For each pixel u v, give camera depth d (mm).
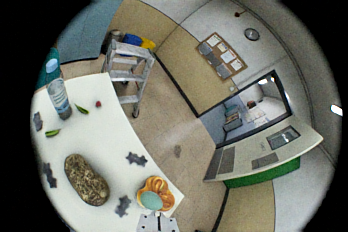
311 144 411
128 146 304
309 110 775
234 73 1504
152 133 1246
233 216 1104
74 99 174
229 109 4774
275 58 923
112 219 128
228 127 3398
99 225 81
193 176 1421
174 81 2232
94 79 260
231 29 1085
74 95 174
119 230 115
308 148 436
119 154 266
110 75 534
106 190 141
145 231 74
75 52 371
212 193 1536
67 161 86
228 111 4550
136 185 258
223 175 1315
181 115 1911
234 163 1397
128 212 182
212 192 1550
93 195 99
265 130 1478
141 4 527
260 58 1108
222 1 695
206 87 1918
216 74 1683
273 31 605
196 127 2127
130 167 275
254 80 1364
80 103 195
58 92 66
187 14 1185
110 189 186
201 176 1550
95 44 573
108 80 320
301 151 519
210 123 2806
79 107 184
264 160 970
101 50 926
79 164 113
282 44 653
